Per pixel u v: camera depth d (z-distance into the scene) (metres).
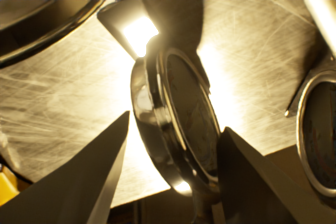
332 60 0.145
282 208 0.075
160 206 1.665
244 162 0.094
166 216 1.618
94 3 0.069
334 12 0.068
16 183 0.231
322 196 0.150
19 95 0.168
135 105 0.106
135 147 0.215
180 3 0.132
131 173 0.243
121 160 0.096
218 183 0.111
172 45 0.125
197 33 0.144
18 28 0.060
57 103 0.175
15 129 0.191
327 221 0.071
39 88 0.165
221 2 0.132
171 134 0.100
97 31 0.140
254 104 0.188
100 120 0.189
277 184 0.083
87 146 0.083
